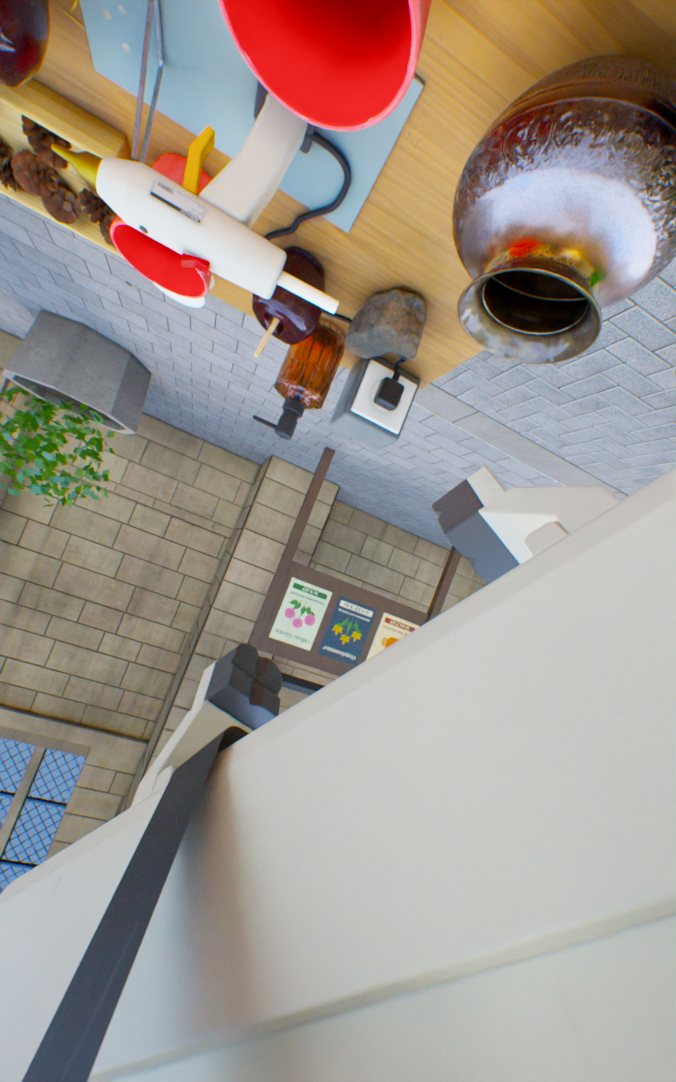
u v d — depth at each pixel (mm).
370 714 59
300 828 55
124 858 77
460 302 302
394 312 537
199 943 54
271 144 366
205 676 129
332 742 61
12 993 74
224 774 73
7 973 79
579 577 51
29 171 545
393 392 685
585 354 1749
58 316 3554
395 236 472
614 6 255
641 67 237
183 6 335
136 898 58
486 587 62
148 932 61
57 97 457
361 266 534
